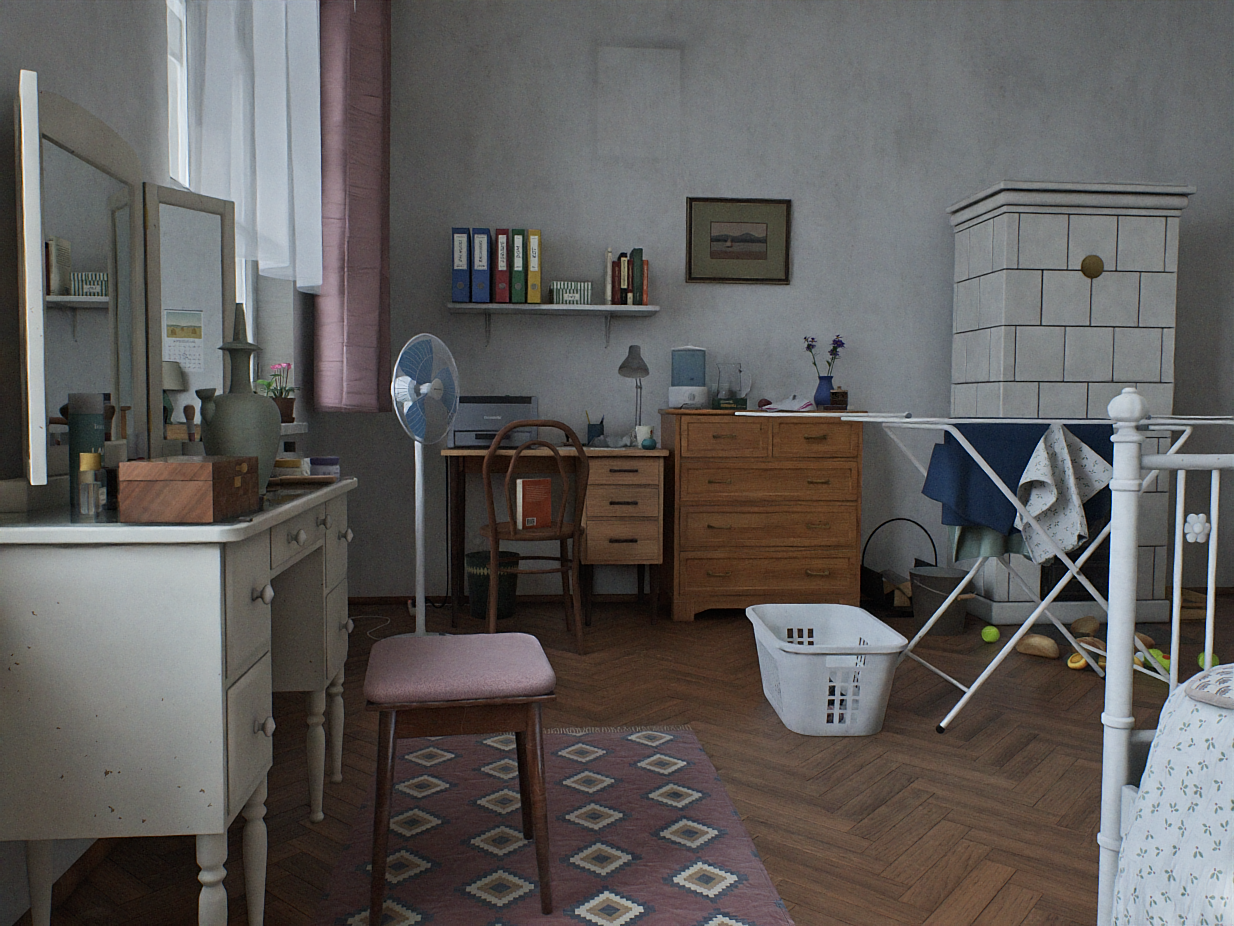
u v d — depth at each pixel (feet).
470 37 14.340
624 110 14.608
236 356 5.817
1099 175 15.360
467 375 14.600
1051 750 8.497
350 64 11.941
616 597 14.947
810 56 14.828
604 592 14.974
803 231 14.963
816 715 8.777
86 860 6.129
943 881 6.115
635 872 6.164
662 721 9.221
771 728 9.040
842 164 14.964
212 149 7.740
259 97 9.678
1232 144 15.540
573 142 14.563
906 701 9.911
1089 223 13.301
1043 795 7.594
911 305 15.186
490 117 14.429
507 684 5.499
